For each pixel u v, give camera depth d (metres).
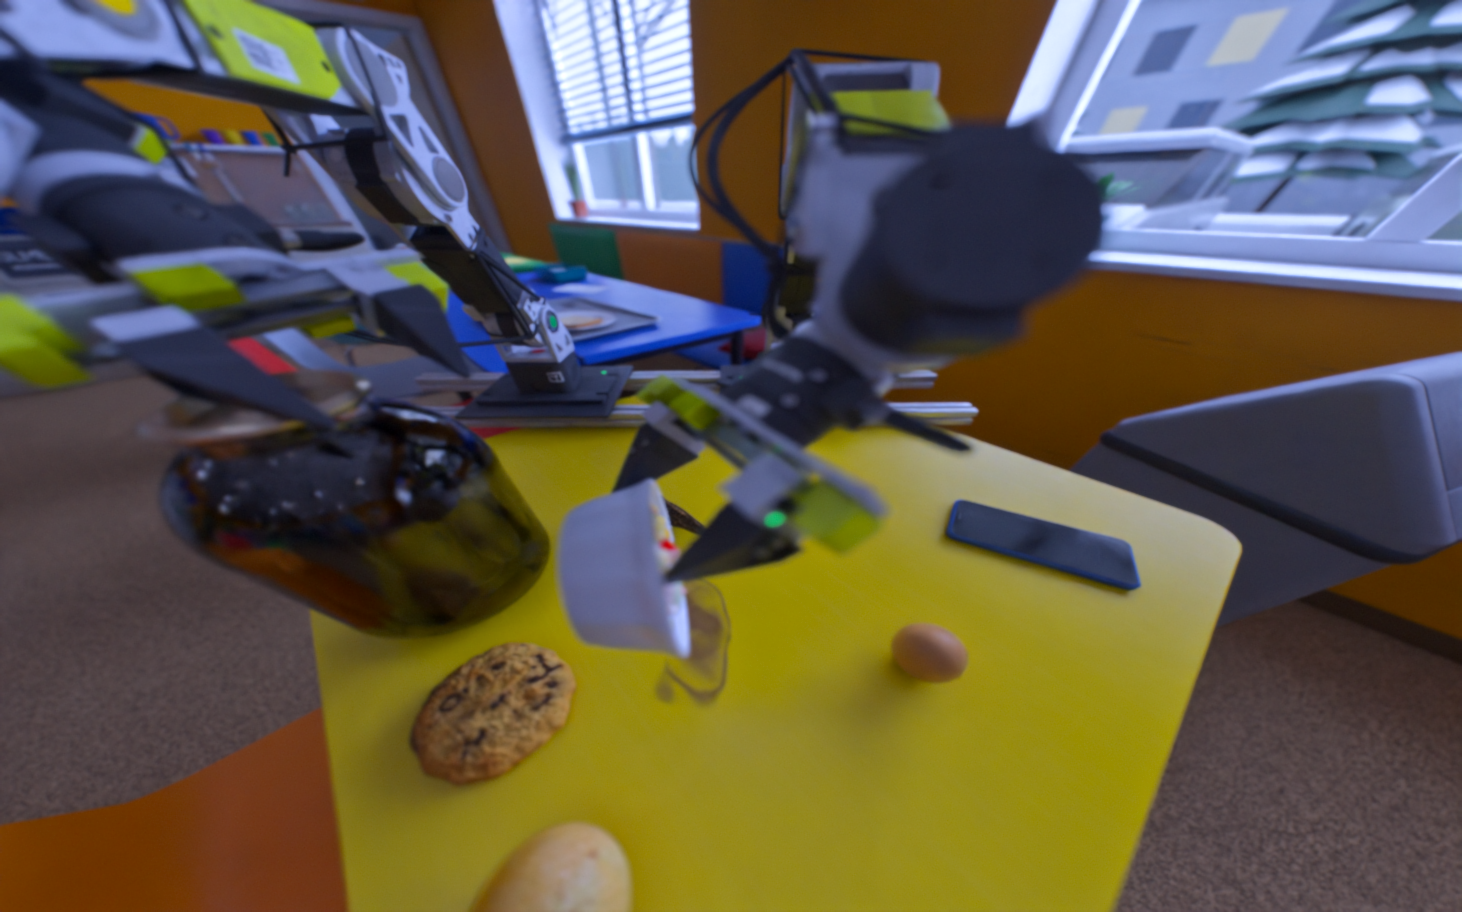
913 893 0.194
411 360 1.522
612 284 1.450
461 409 0.571
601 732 0.252
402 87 0.286
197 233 0.166
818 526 0.134
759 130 1.390
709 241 1.774
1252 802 0.713
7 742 0.807
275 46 0.215
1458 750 0.776
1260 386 0.899
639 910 0.190
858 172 0.143
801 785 0.229
